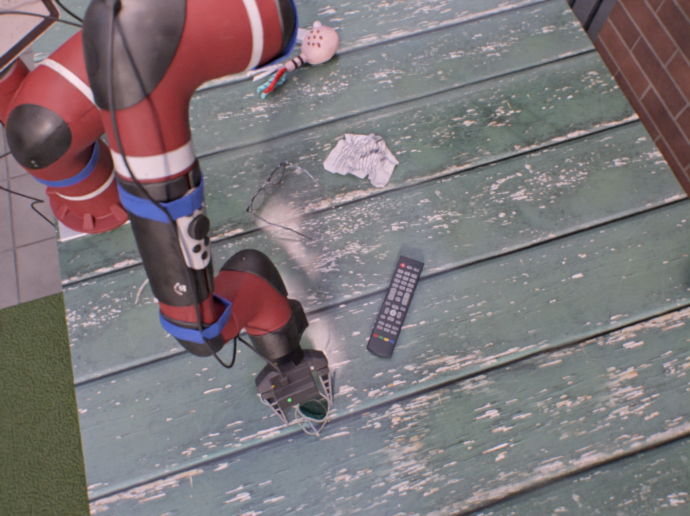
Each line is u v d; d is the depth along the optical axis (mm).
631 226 1148
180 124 589
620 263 1118
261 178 1210
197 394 1037
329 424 1012
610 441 991
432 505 958
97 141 1050
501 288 1103
